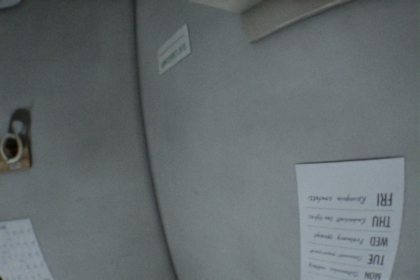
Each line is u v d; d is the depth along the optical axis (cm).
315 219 38.0
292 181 41.9
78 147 78.3
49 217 66.7
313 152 37.7
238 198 54.7
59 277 63.0
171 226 88.6
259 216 49.7
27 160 62.7
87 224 76.3
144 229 91.0
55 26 71.9
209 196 64.2
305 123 38.4
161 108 80.9
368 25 25.5
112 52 89.3
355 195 31.4
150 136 91.9
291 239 42.9
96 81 84.6
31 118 66.2
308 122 37.9
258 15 40.0
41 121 69.0
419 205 21.9
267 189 47.1
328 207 35.7
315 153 37.4
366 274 28.4
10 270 47.9
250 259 53.6
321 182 36.6
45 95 70.4
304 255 40.1
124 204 87.4
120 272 80.7
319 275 37.0
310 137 37.9
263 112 45.7
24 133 64.0
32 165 65.2
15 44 59.7
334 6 28.6
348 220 32.4
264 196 48.0
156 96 83.3
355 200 31.4
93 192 80.0
